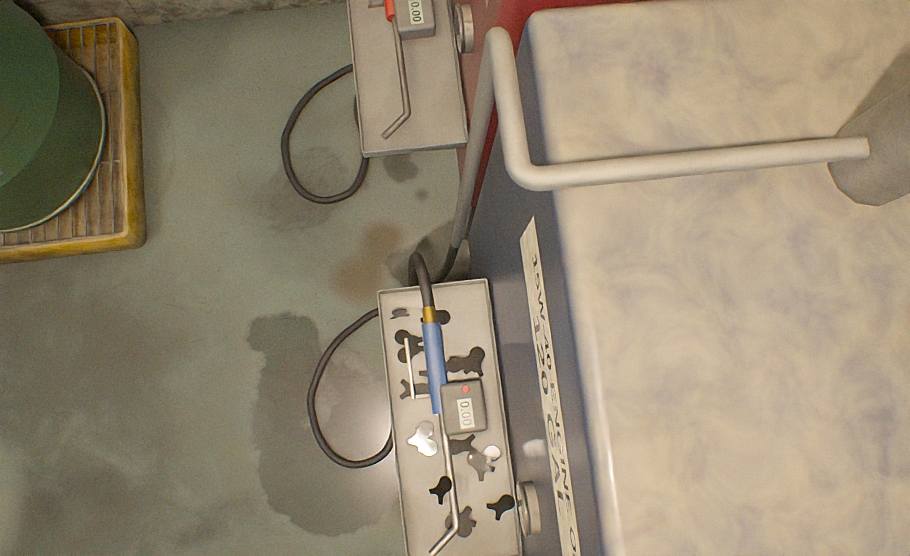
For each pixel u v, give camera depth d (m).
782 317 0.680
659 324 0.675
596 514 0.663
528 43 0.732
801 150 0.633
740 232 0.692
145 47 2.242
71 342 2.090
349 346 2.115
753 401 0.667
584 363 0.674
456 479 1.305
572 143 0.701
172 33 2.252
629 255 0.685
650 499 0.650
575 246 0.686
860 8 0.736
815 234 0.695
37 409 2.055
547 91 0.711
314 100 2.231
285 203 2.176
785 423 0.664
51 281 2.116
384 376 2.105
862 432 0.665
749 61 0.721
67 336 2.092
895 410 0.670
